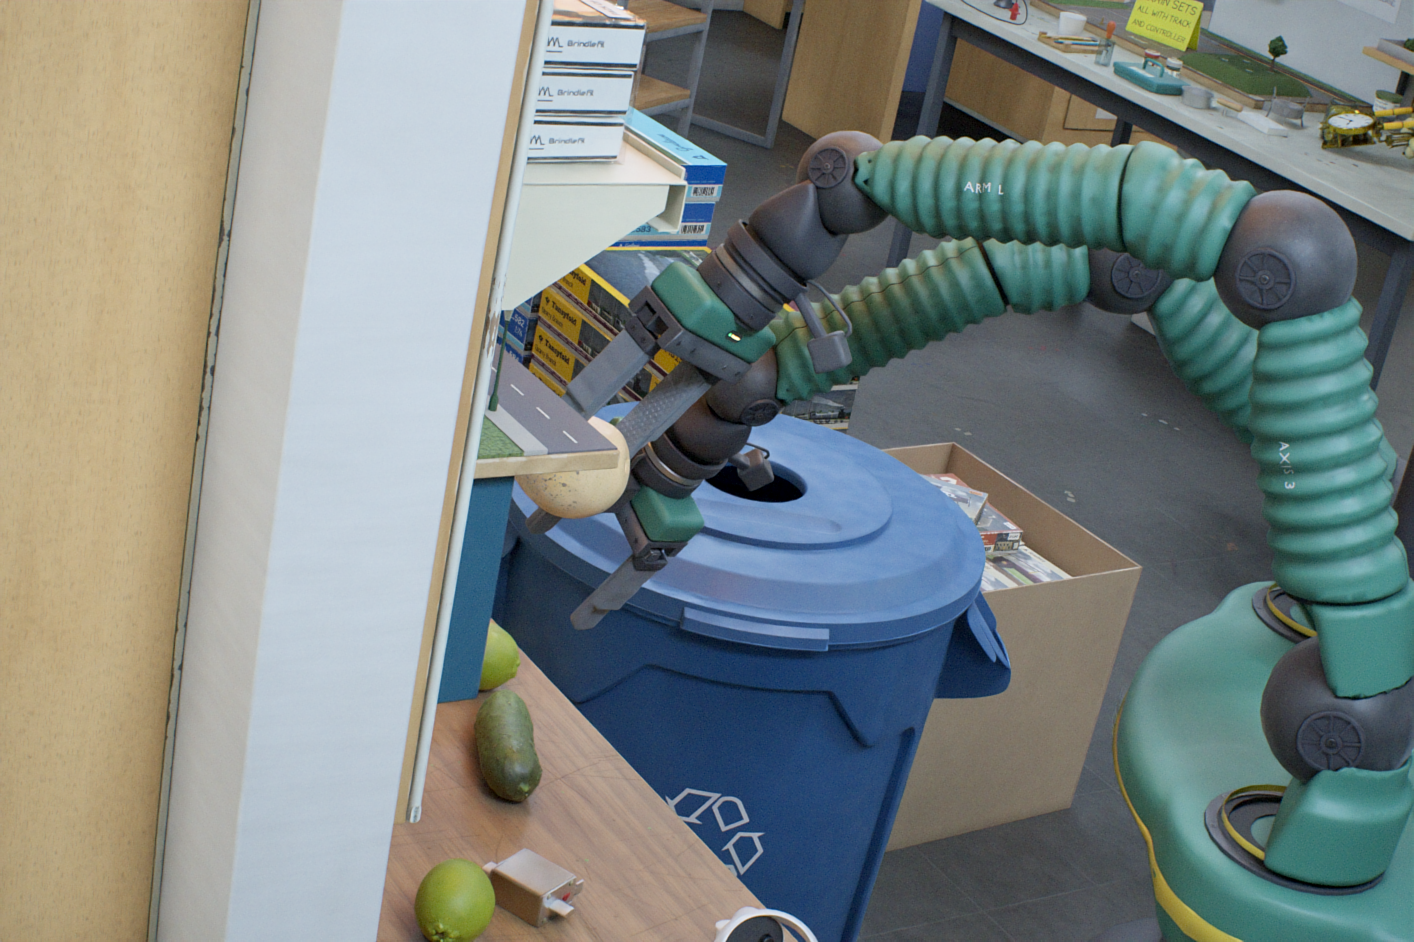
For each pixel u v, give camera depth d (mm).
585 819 1919
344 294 1184
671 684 2638
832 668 2624
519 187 1235
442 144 1175
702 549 2625
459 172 1188
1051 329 5951
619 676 2641
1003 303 1804
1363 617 1493
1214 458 5329
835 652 2615
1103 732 4005
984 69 7435
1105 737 3989
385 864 1370
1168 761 1694
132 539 1299
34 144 1164
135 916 1417
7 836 1342
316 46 1141
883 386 5339
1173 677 1817
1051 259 1784
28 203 1177
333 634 1276
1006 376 5561
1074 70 5152
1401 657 1514
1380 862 1556
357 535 1255
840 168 1590
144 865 1404
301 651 1270
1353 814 1526
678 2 8563
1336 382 1466
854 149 1593
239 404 1253
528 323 4326
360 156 1154
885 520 2769
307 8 1147
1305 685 1530
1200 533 4903
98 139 1182
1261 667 1859
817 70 7175
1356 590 1493
